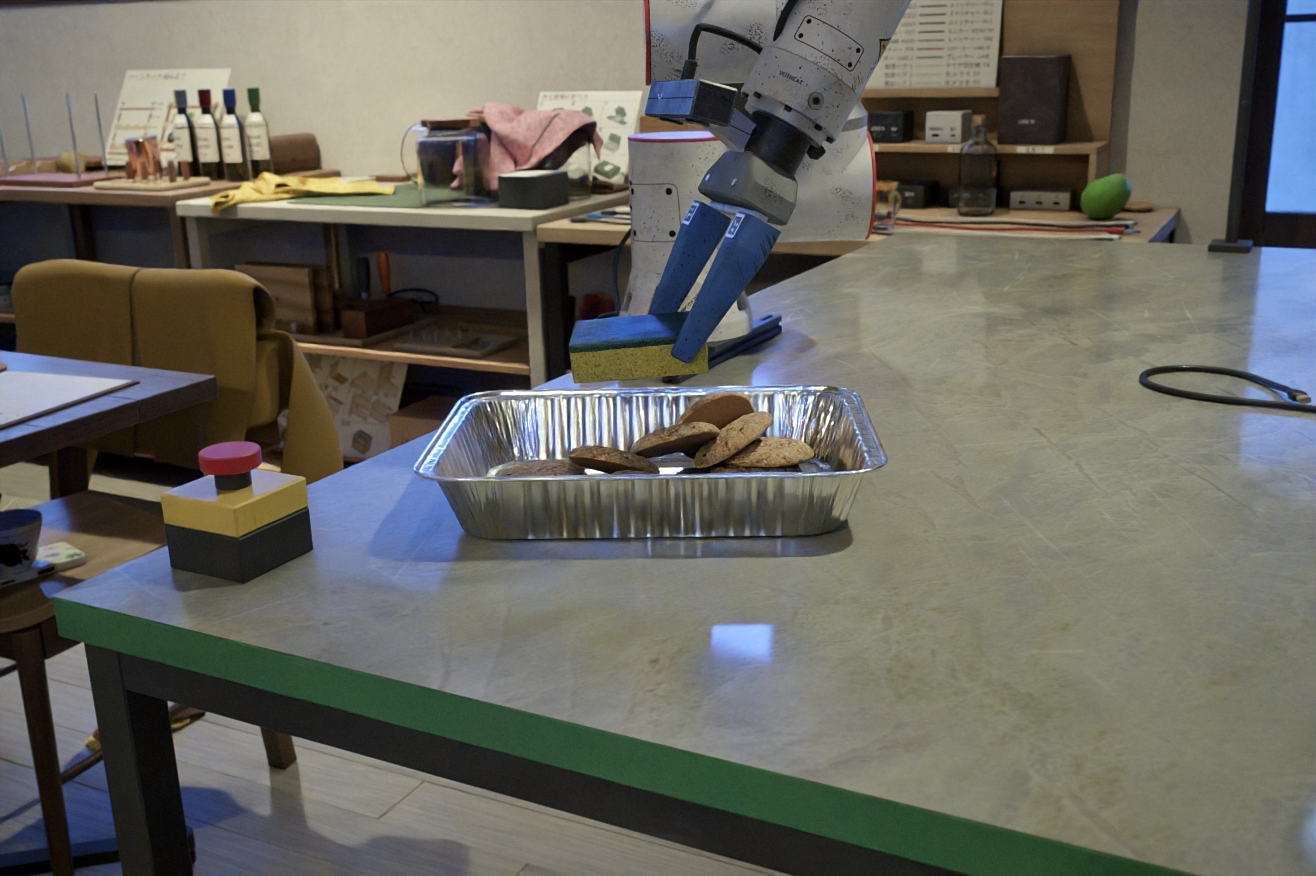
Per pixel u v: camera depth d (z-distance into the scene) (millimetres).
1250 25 1959
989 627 772
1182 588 818
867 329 1569
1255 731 650
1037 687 699
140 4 3984
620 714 683
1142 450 1089
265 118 3885
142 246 4256
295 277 3263
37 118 4315
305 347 3223
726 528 918
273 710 798
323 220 3063
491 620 799
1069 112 2827
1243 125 1999
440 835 1971
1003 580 837
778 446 1021
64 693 2443
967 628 771
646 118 2996
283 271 3275
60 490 2151
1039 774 617
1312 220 2828
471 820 2007
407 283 3812
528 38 3419
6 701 2418
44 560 1821
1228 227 2048
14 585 1769
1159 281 1818
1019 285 1817
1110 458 1071
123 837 907
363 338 3240
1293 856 551
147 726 883
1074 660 728
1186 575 837
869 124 2919
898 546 898
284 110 3845
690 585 843
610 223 2793
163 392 1664
